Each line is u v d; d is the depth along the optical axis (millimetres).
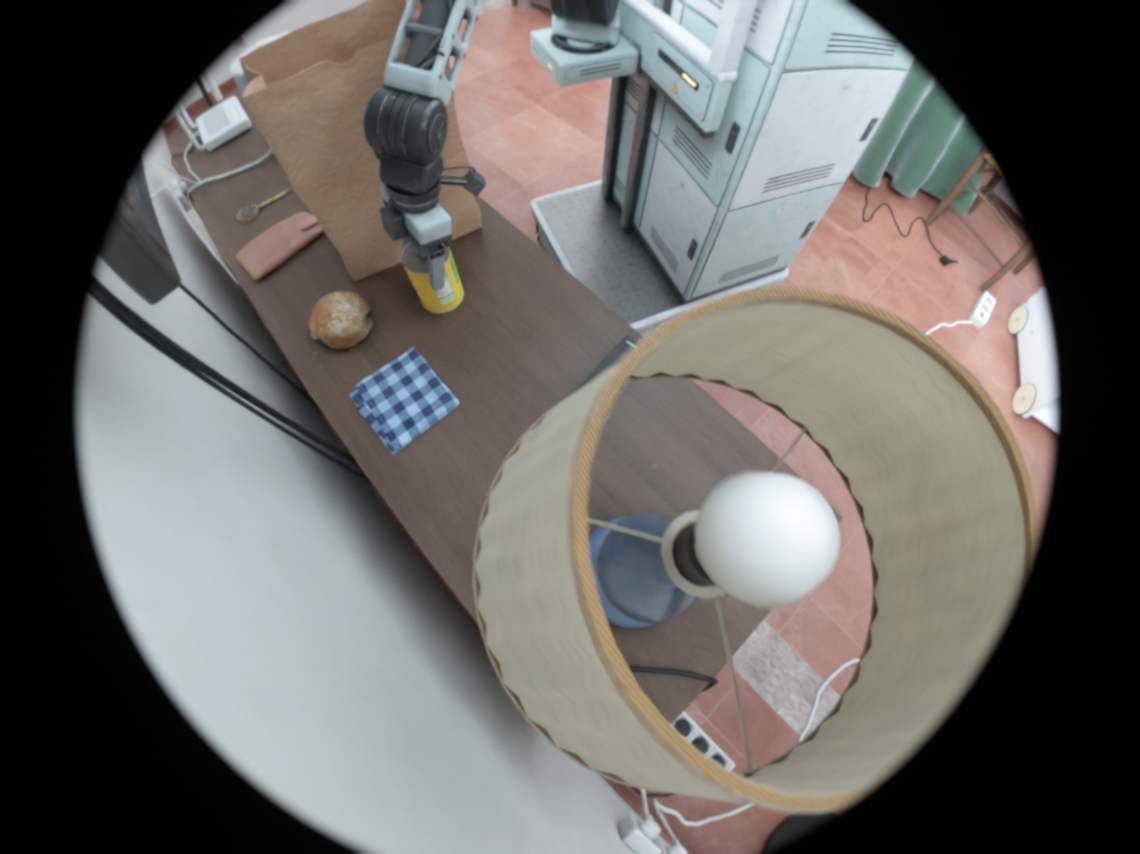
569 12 732
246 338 954
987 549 156
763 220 956
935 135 1322
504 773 477
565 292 736
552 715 200
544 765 612
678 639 524
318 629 384
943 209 1464
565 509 142
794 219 1001
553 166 1653
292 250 759
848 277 1452
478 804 371
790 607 1026
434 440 627
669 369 341
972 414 153
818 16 519
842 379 231
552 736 250
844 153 839
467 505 590
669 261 1155
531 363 680
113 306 237
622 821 634
